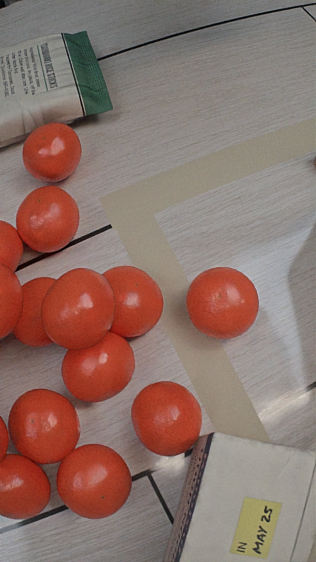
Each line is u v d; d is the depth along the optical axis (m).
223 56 0.531
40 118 0.448
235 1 0.573
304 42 0.547
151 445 0.340
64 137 0.426
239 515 0.238
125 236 0.447
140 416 0.343
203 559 0.229
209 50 0.535
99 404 0.394
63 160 0.427
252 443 0.252
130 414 0.392
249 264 0.439
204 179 0.469
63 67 0.459
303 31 0.555
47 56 0.466
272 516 0.237
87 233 0.447
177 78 0.516
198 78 0.517
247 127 0.493
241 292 0.376
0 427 0.311
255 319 0.391
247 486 0.244
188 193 0.463
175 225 0.452
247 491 0.243
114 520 0.360
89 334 0.326
